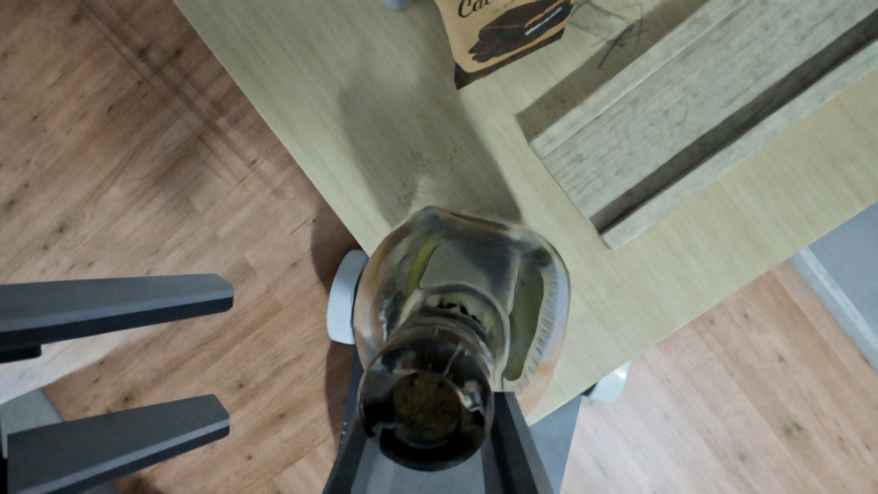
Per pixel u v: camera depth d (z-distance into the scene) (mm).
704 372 1019
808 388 994
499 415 115
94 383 1225
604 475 1072
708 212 312
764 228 308
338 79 335
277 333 1142
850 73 277
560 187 320
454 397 104
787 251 308
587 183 314
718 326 1005
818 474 1010
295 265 1118
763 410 1011
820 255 882
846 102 294
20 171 1188
